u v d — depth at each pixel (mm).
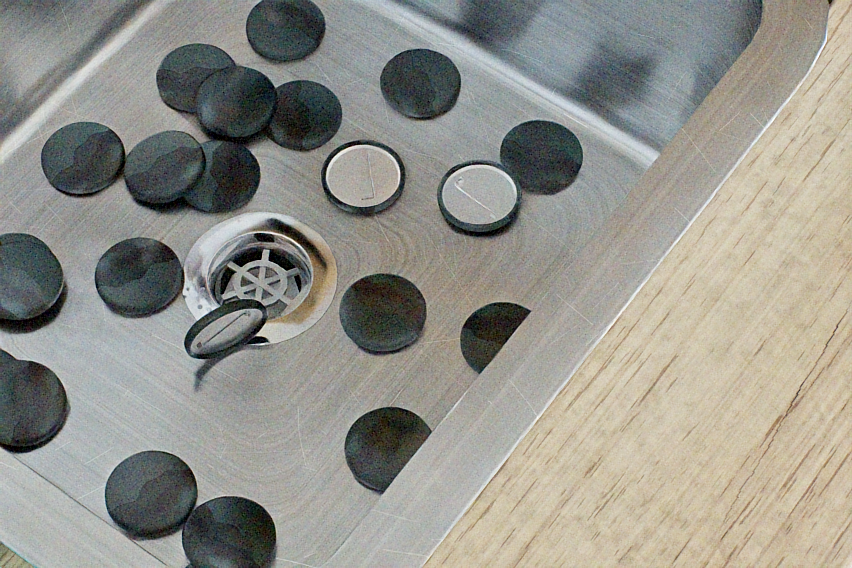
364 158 893
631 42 855
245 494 808
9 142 896
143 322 851
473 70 923
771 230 713
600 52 873
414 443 815
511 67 917
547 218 880
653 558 646
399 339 841
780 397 677
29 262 854
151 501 800
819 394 678
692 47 833
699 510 655
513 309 849
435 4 924
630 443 667
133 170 885
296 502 807
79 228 876
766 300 697
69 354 842
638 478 661
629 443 667
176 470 808
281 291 864
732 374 682
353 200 882
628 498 657
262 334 847
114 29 926
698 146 730
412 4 933
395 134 904
